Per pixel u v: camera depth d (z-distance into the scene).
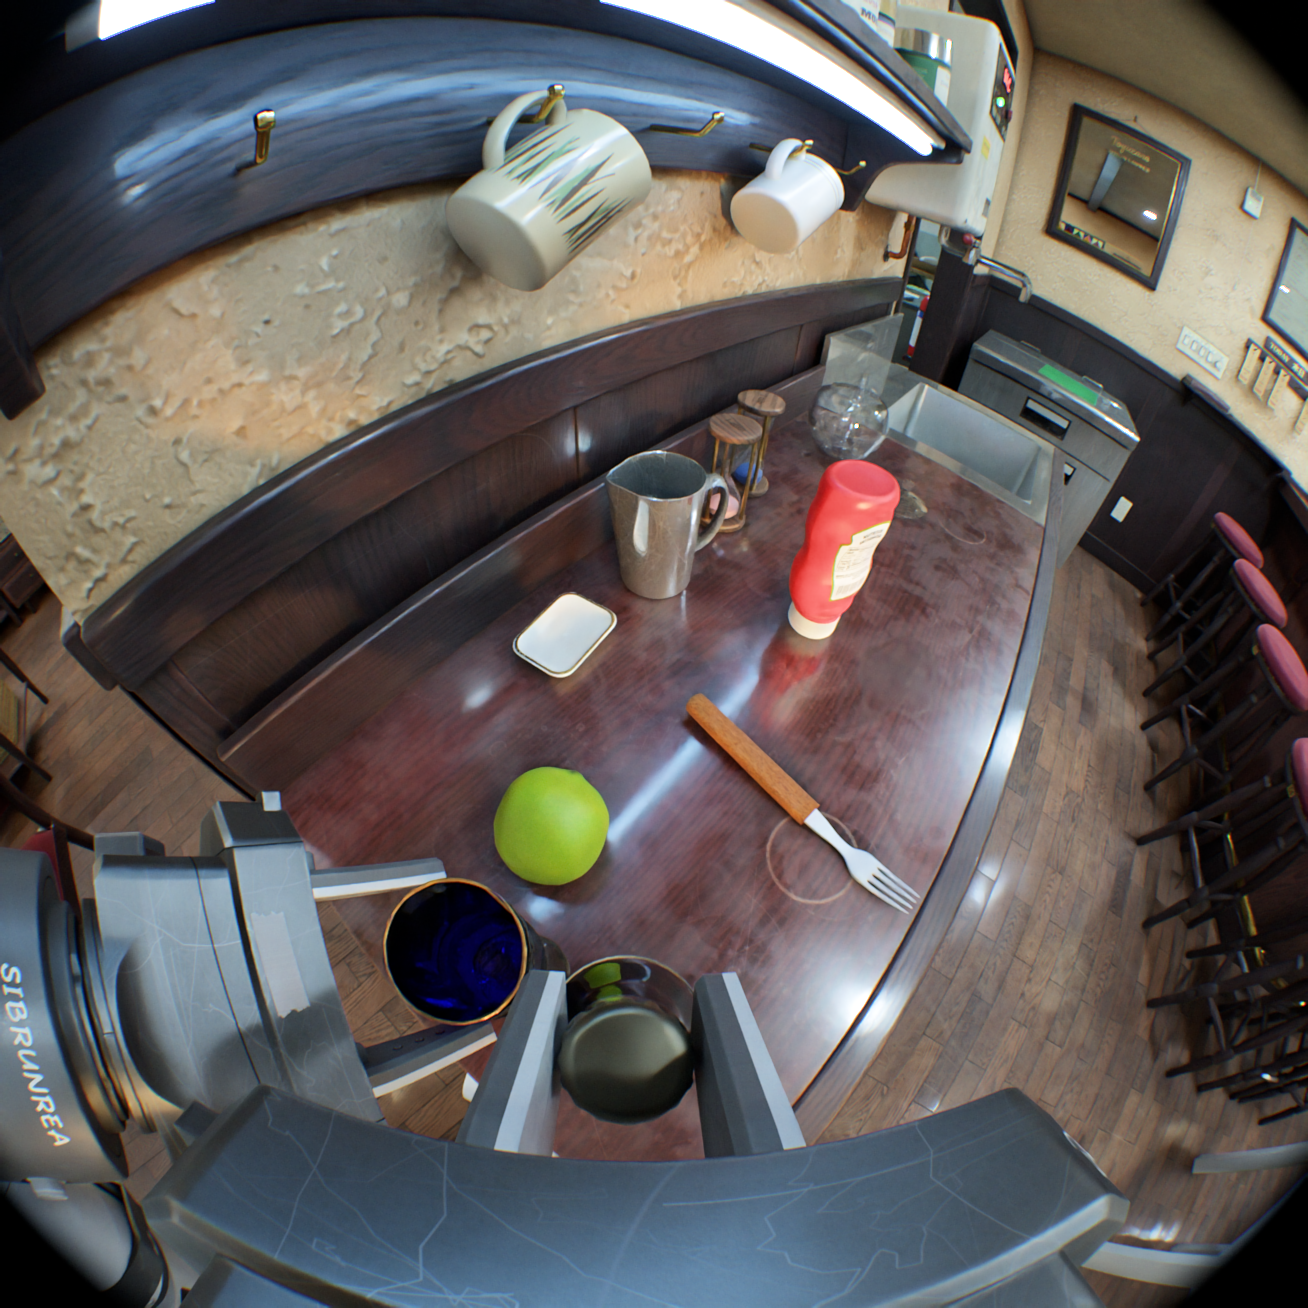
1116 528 1.837
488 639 0.423
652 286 0.392
